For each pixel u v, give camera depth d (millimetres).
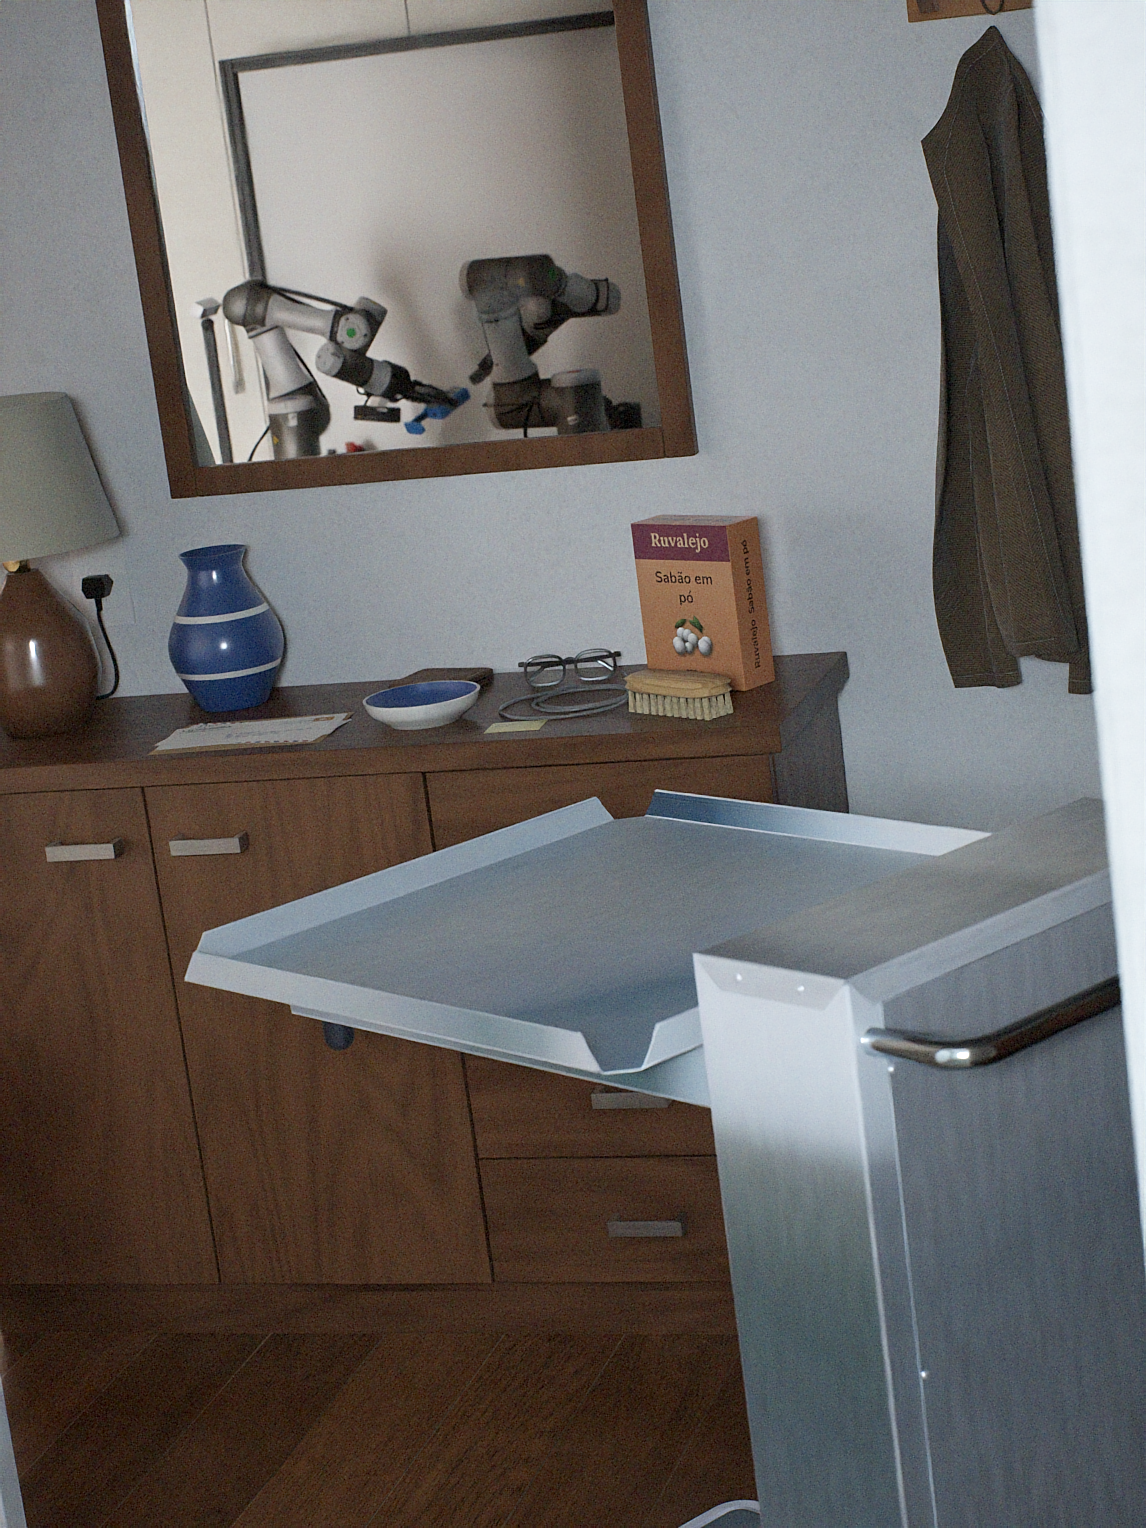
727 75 4078
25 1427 4152
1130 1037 1436
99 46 4305
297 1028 4142
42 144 4363
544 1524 3704
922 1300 2311
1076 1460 2450
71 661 4281
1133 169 1330
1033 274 3918
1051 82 1342
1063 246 1358
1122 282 1343
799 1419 2377
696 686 3899
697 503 4229
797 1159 2310
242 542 4427
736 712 3928
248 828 4090
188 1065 4201
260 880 4104
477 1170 4123
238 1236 4244
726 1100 2350
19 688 4265
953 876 2450
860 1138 2257
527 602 4331
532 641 4343
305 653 4442
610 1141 4057
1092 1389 2456
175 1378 4246
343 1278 4215
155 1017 4197
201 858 4120
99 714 4411
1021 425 3930
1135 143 1327
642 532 4092
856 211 4075
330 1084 4149
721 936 2675
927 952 2286
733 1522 3234
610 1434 3915
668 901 2798
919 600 4178
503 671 4366
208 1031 4180
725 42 4068
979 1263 2352
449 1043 2676
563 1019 2508
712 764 3893
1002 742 4194
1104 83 1325
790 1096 2299
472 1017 2467
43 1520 3878
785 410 4165
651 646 4130
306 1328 4337
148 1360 4316
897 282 4082
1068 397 3921
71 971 4215
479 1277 4158
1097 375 1355
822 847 2908
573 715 4016
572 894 2859
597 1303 4204
